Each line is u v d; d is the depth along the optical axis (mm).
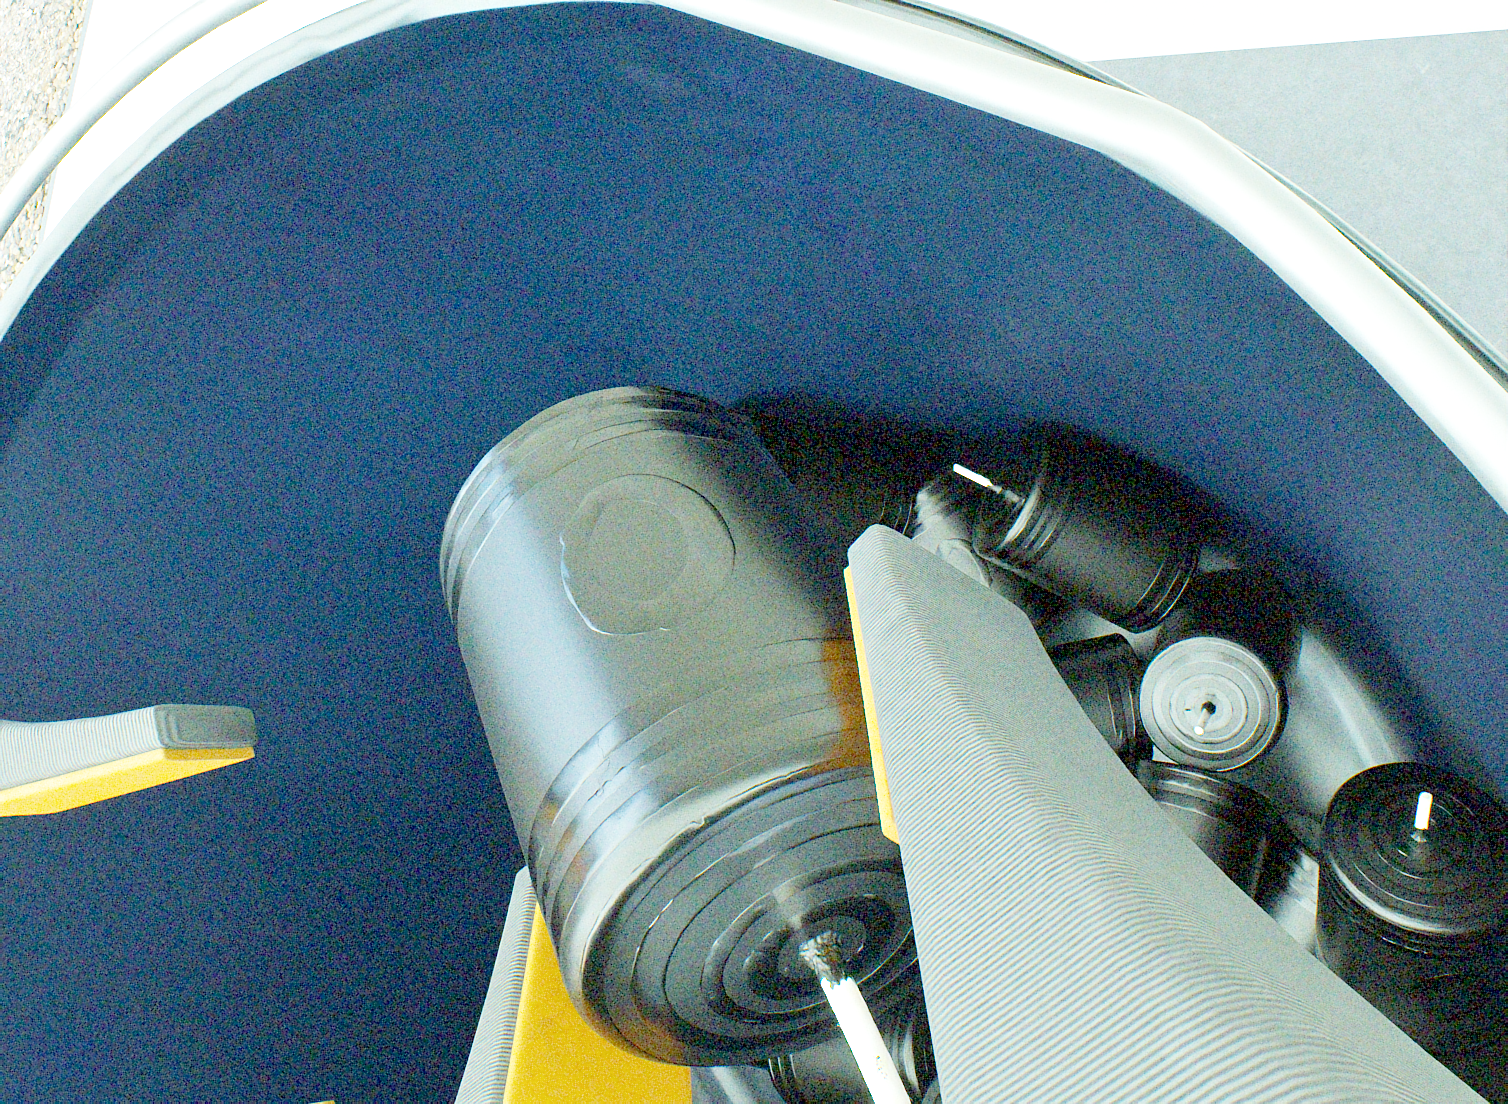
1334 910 207
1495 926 184
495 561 106
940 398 316
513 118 213
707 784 74
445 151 227
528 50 189
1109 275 167
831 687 80
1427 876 193
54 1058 278
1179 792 253
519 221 249
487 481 114
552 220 248
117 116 767
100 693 303
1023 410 307
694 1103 358
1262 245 79
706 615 87
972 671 70
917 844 59
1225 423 203
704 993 78
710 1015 79
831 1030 85
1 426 266
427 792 363
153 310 262
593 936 75
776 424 318
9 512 278
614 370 309
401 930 349
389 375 295
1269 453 195
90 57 812
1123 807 60
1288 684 249
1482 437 67
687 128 200
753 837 74
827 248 235
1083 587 289
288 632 330
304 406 295
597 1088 83
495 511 110
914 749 65
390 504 327
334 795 344
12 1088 269
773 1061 300
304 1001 322
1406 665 242
